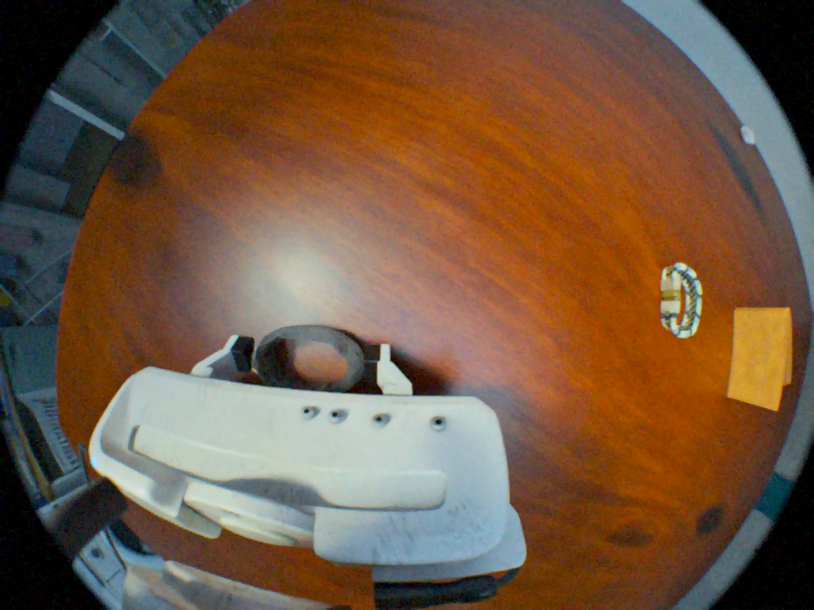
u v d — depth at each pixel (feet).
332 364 0.598
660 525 0.602
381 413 0.367
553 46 0.586
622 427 0.598
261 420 0.330
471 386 0.598
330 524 0.231
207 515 0.233
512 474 0.600
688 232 0.591
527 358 0.597
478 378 0.598
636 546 0.603
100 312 0.600
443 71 0.590
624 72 0.585
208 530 0.242
